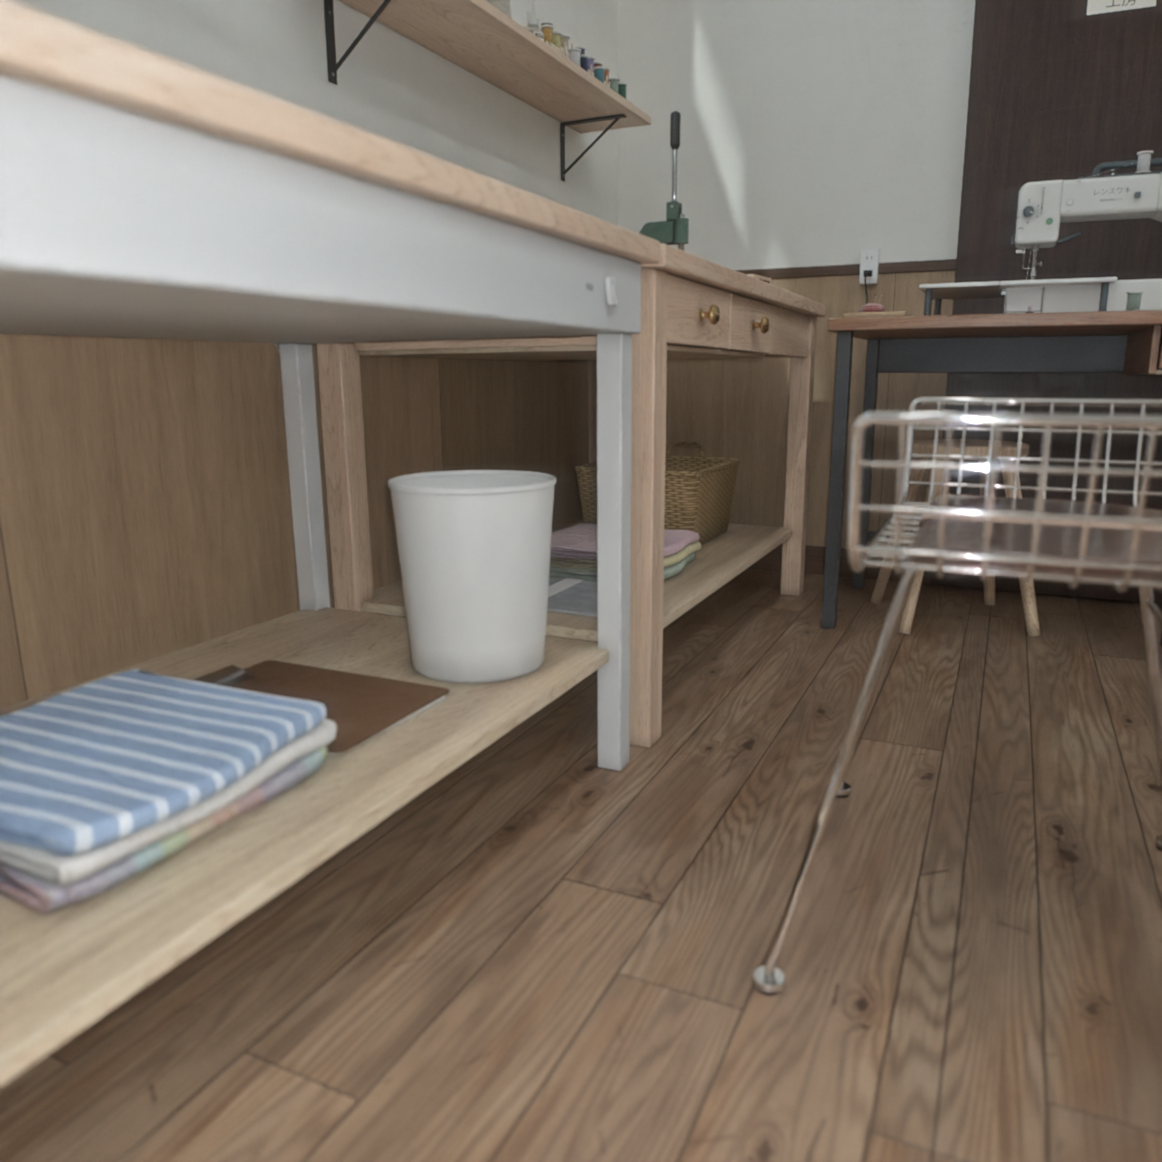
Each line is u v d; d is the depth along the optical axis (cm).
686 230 228.1
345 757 98.5
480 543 116.6
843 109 250.8
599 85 215.9
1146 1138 71.6
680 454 292.9
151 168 55.0
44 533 122.8
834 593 217.7
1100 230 226.7
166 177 56.1
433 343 155.9
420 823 124.9
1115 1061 80.0
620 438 129.2
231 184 60.8
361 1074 79.4
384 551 192.3
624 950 96.8
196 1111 75.2
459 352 155.8
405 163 74.4
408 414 195.4
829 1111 75.0
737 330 174.4
